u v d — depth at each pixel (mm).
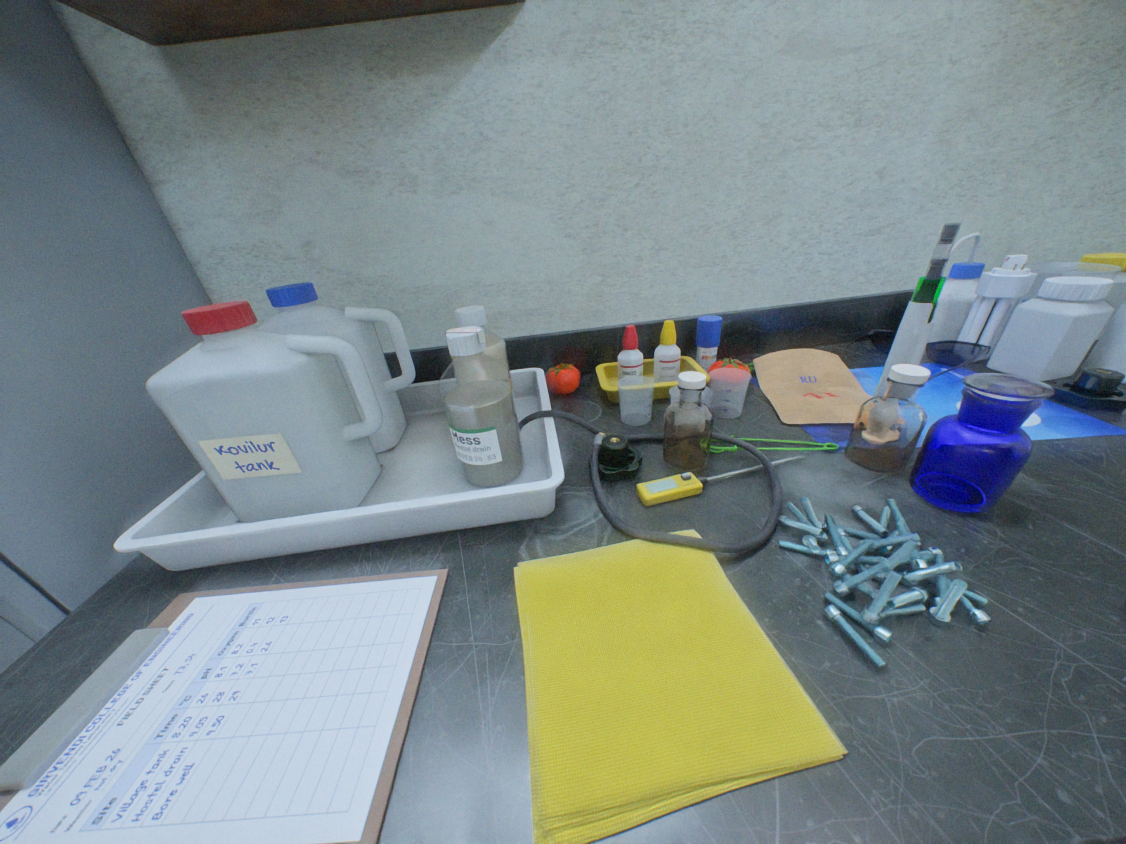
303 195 526
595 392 593
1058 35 491
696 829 170
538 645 246
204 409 320
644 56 476
